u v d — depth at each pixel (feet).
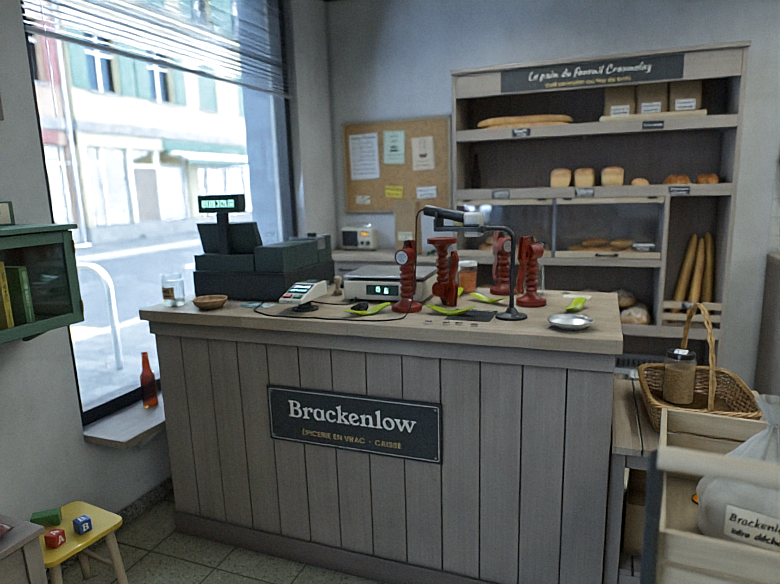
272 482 6.437
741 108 8.608
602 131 9.383
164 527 7.236
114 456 7.120
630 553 5.439
